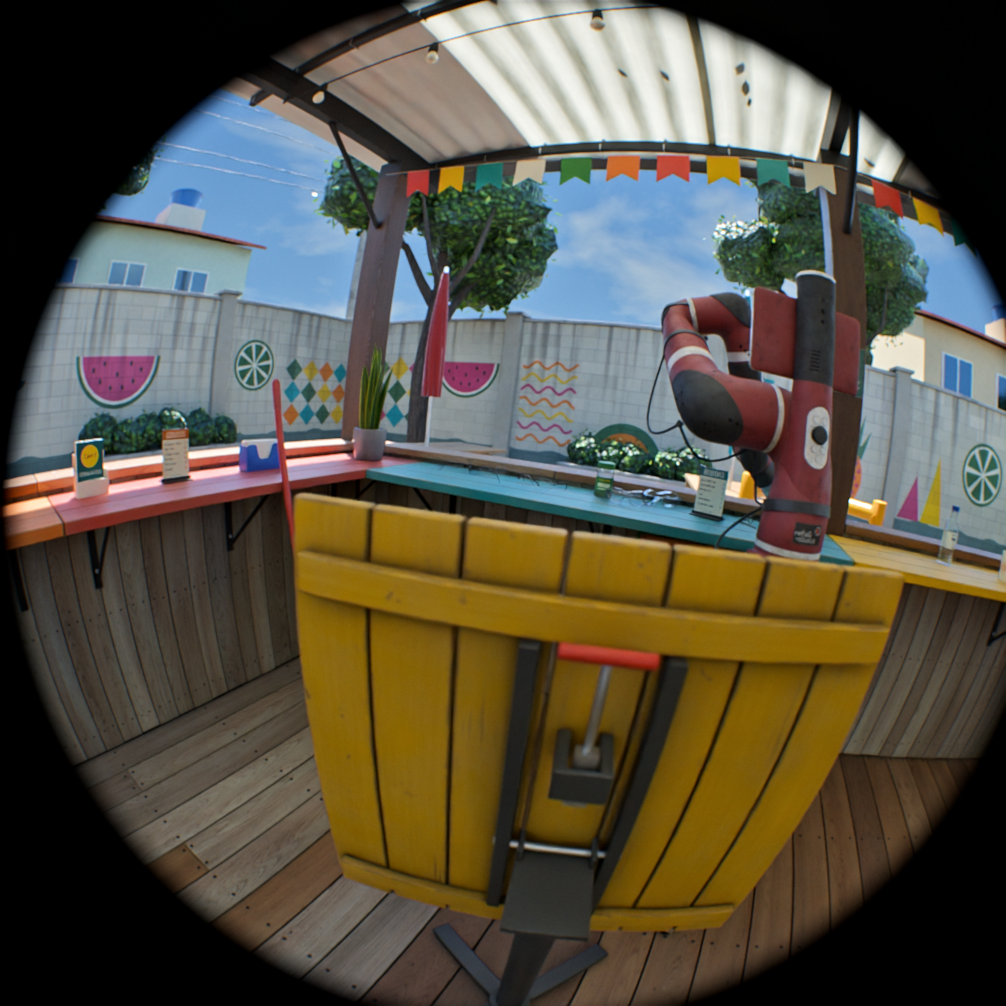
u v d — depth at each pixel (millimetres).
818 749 436
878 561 1102
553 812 494
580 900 409
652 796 473
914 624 1315
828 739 432
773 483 770
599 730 465
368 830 549
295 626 1947
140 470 1113
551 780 400
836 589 405
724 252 7391
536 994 582
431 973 642
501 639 461
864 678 415
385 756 512
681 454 6253
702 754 455
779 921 745
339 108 1381
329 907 778
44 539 587
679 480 6418
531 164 1594
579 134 1776
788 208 5460
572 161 1531
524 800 496
